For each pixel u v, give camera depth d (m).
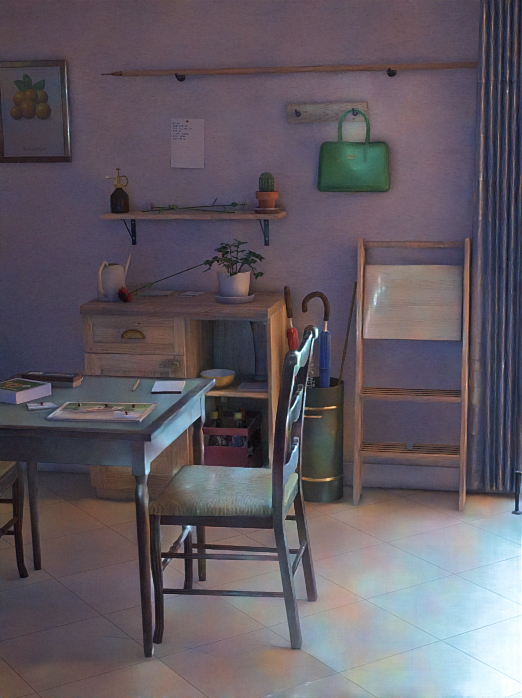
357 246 5.366
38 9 5.466
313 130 5.309
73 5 5.428
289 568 3.915
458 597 4.328
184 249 5.537
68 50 5.473
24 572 4.580
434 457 5.219
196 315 5.121
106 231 5.599
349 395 5.504
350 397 5.505
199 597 4.375
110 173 5.542
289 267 5.449
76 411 3.985
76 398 4.177
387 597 4.341
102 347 5.261
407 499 5.373
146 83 5.426
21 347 5.801
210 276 5.535
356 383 5.286
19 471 4.501
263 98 5.328
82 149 5.548
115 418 3.876
